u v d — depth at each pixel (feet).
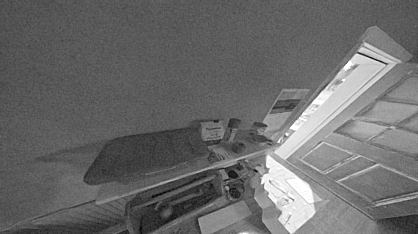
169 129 1.447
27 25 0.581
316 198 2.347
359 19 1.436
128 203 1.489
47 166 1.144
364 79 3.534
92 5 0.616
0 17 0.540
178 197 2.192
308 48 1.433
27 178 1.148
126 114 1.097
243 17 0.929
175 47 0.887
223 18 0.881
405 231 3.590
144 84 0.980
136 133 1.292
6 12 0.538
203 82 1.185
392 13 1.601
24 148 0.955
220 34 0.947
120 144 1.069
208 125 1.454
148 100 1.088
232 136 1.675
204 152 1.038
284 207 2.156
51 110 0.853
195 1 0.758
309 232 3.430
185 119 1.438
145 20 0.729
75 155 1.182
